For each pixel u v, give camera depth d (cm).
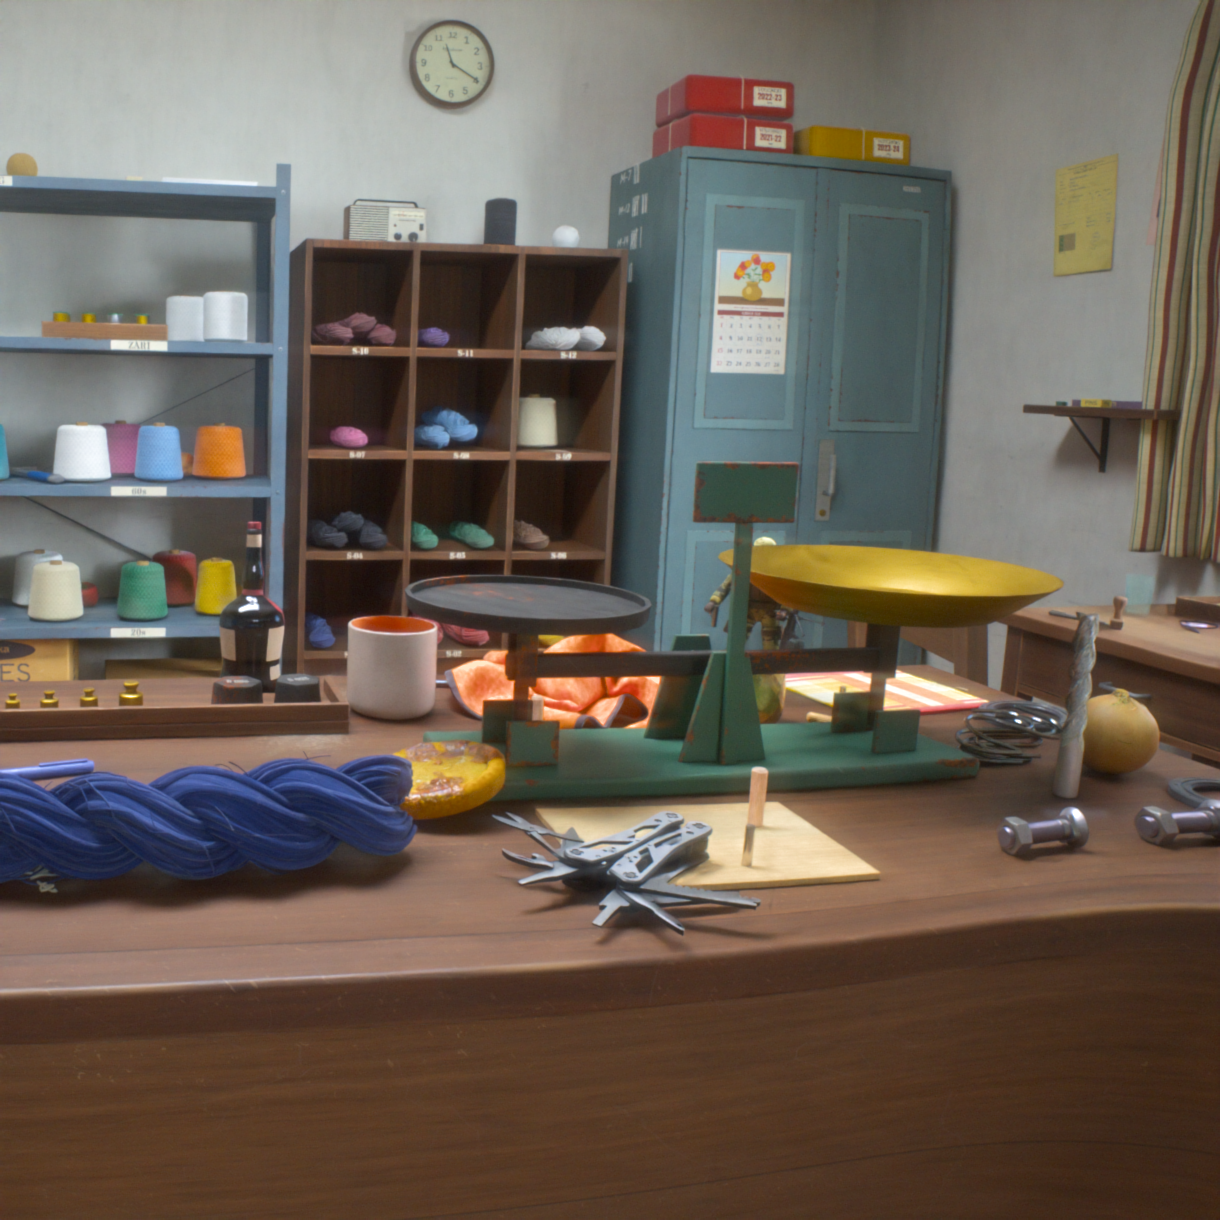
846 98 369.6
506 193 358.7
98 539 355.0
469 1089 60.4
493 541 335.2
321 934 60.0
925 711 102.6
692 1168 63.1
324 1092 59.4
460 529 350.6
